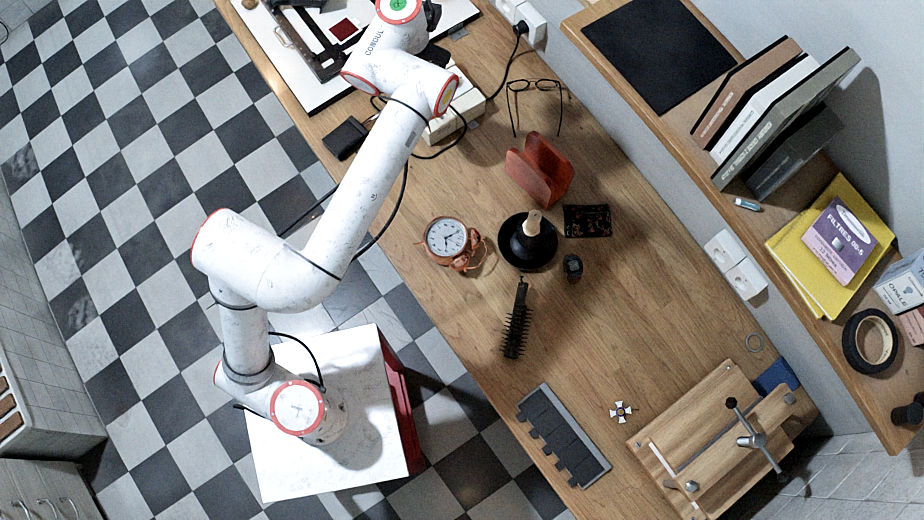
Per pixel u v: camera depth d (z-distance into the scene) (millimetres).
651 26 1072
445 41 1789
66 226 2509
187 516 2209
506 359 1556
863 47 807
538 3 1599
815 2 839
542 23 1621
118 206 2532
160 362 2362
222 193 2545
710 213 1500
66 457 2153
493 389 1537
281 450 1506
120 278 2449
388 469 1497
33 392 1898
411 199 1662
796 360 1505
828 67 776
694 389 1507
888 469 1100
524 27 1649
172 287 2441
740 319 1582
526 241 1516
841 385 1368
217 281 1053
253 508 2225
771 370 1545
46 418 1887
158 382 2342
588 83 1643
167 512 2210
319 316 2415
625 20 1074
